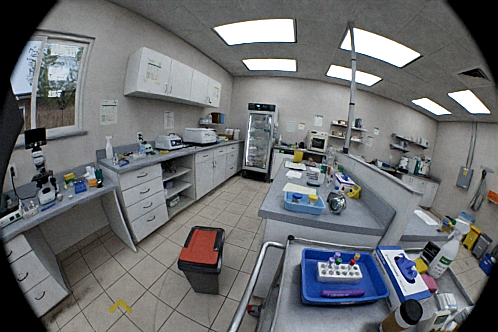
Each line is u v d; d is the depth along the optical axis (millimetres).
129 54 955
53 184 420
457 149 1274
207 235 929
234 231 1693
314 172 1291
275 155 3147
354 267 311
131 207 1014
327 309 223
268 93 3435
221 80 3041
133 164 980
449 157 1574
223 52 2149
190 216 1851
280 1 827
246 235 1645
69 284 356
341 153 1334
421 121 2206
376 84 2088
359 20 752
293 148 3070
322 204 605
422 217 509
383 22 598
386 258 281
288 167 1353
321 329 176
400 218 391
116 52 797
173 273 979
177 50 1589
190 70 1669
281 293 281
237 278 1063
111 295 541
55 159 525
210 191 2676
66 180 608
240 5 939
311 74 2716
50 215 302
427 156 2336
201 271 694
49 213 297
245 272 1136
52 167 500
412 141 2325
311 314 218
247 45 1878
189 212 1937
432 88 1039
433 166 2208
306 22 1098
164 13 887
